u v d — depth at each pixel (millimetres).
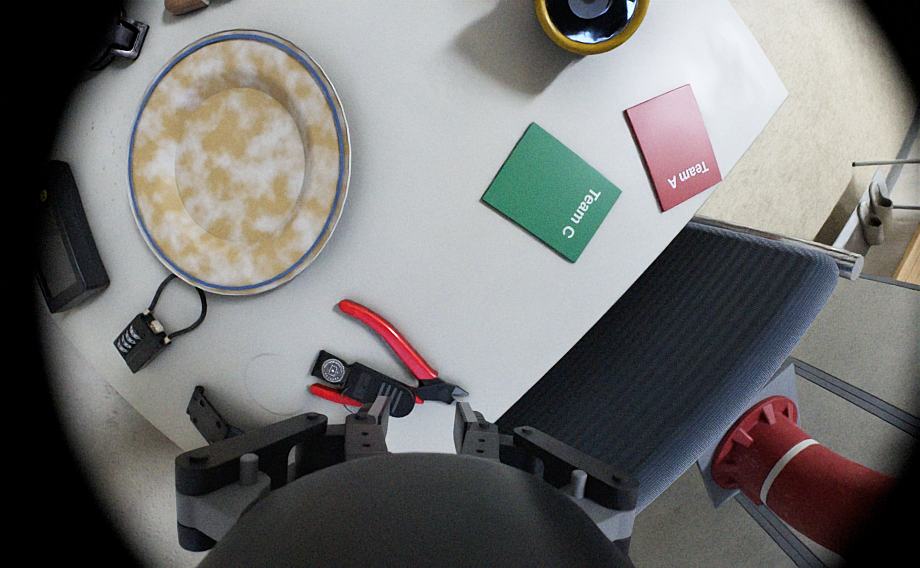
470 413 144
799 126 1014
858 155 1084
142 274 197
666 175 229
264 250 195
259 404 232
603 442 218
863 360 582
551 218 225
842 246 1003
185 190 186
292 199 199
